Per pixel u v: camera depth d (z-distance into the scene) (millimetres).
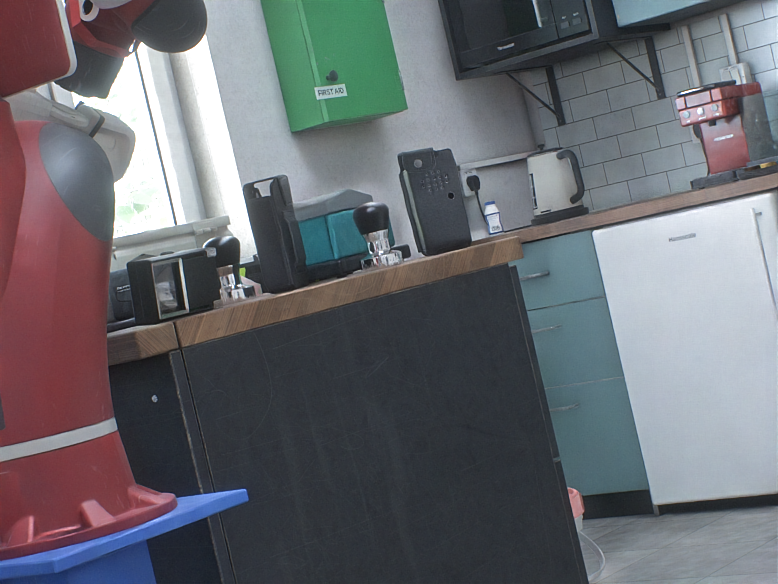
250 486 2080
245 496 1689
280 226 2295
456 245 2510
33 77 1623
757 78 5558
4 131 1640
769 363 4993
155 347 2006
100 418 1639
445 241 2504
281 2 5178
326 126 5314
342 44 5235
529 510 2456
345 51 5240
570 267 5385
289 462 2133
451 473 2347
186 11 1968
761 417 5037
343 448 2205
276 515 2104
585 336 5392
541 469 2490
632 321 5250
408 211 2534
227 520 2046
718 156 5330
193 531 2044
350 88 5231
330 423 2194
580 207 5628
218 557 2028
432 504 2310
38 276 1616
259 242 2305
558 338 5455
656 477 5287
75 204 1646
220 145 5080
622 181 5922
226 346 2086
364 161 5461
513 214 5973
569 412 5474
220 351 2078
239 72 5122
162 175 5092
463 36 5733
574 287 5388
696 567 4541
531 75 6076
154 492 1710
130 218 10878
